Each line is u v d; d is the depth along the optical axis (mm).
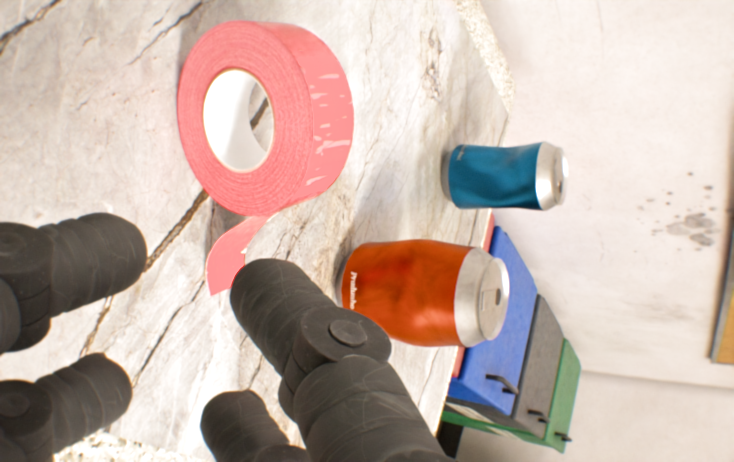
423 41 486
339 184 390
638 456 1814
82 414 102
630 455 1831
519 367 1212
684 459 1722
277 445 109
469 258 337
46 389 100
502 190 480
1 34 193
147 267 261
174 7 265
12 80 199
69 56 220
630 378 1967
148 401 262
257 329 96
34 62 206
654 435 1819
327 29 370
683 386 1845
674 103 672
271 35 222
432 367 525
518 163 473
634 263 1127
